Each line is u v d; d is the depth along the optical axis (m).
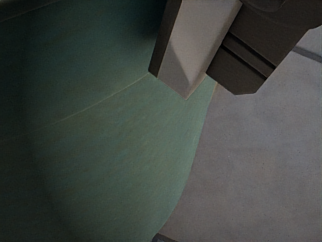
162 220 0.202
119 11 0.080
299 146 1.132
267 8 0.052
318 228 1.133
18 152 0.102
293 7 0.053
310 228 1.134
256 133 1.139
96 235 0.158
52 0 0.062
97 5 0.075
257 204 1.142
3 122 0.086
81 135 0.109
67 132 0.105
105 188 0.136
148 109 0.120
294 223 1.136
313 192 1.132
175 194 0.195
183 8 0.067
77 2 0.072
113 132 0.116
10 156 0.102
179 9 0.068
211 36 0.068
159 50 0.080
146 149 0.136
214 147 1.146
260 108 1.137
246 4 0.057
